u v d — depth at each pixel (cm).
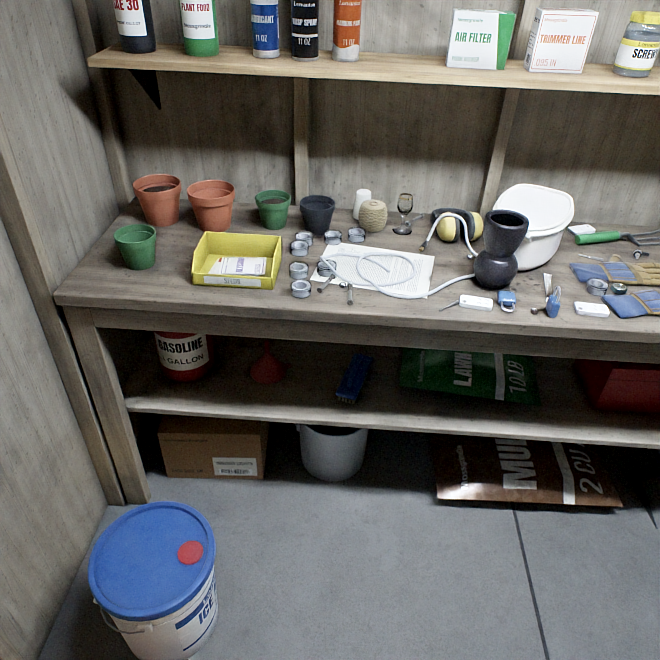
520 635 155.1
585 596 164.6
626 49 128.3
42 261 126.8
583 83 125.3
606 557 174.8
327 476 193.0
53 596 152.1
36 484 140.0
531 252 139.1
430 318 126.9
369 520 182.7
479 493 183.2
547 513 187.0
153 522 143.2
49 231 138.4
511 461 188.1
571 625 157.7
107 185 168.6
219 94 158.6
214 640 151.5
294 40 131.2
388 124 160.6
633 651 152.6
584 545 177.9
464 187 170.8
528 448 192.6
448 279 140.3
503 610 160.5
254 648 150.2
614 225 167.9
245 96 158.4
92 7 145.2
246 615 157.1
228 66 128.1
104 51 135.3
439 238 157.8
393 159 166.8
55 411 146.9
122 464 171.5
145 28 131.9
